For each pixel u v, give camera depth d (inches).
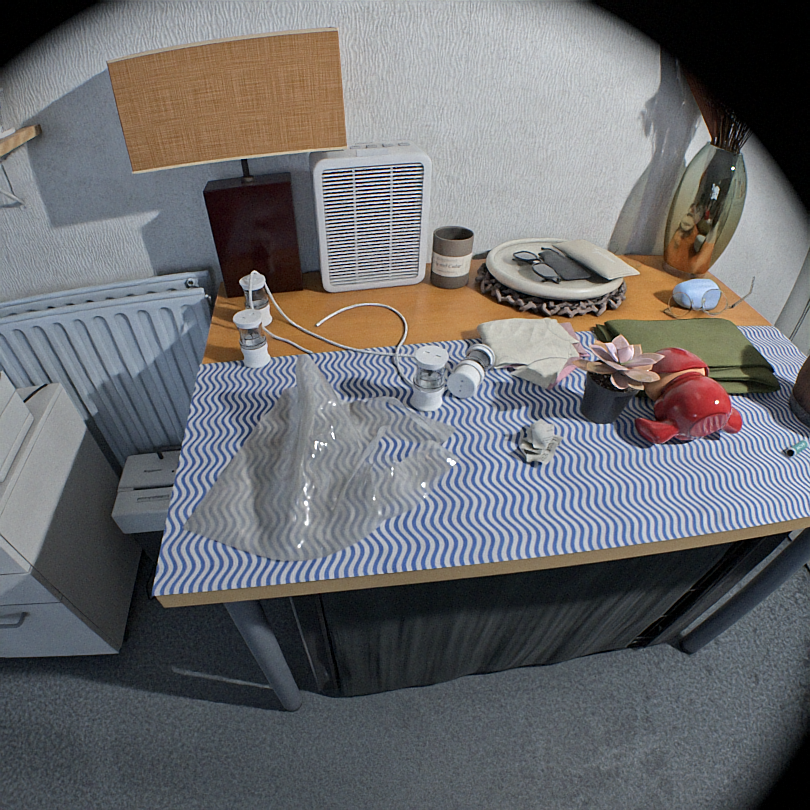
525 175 38.03
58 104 30.52
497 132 35.31
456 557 21.54
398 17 28.83
